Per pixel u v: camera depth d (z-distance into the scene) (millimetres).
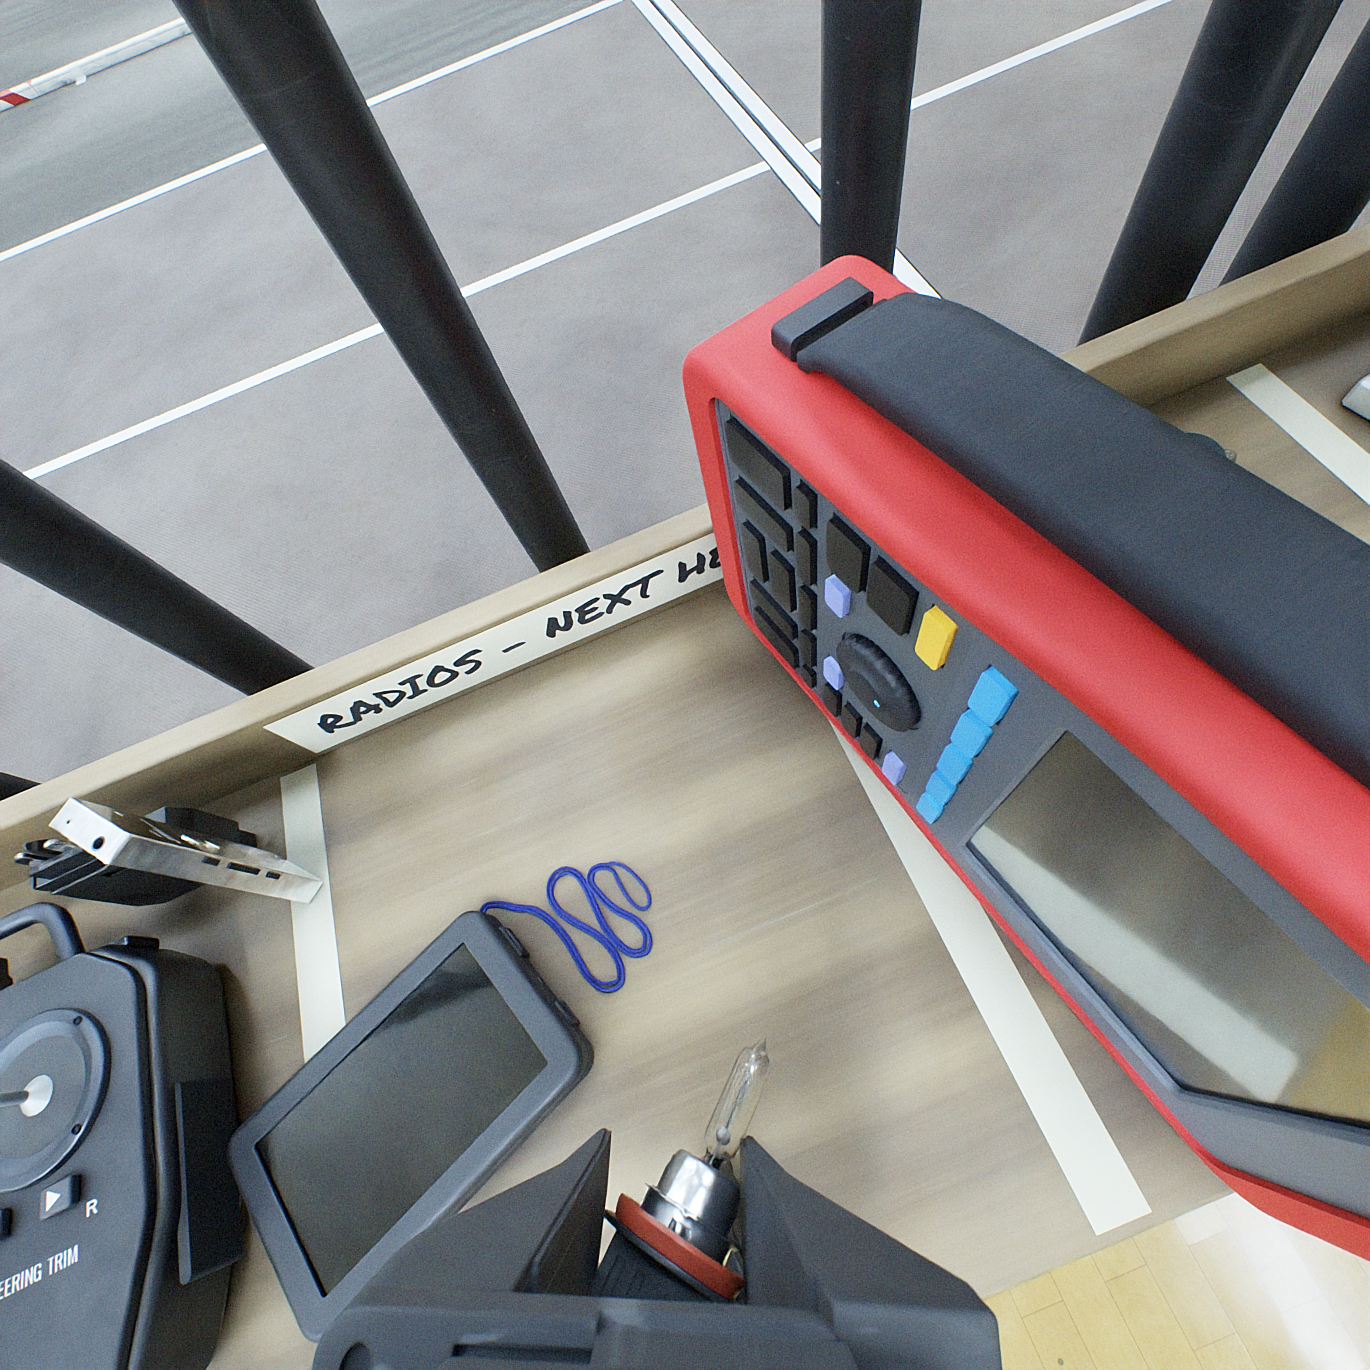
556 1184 119
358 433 660
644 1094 240
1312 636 102
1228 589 108
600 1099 242
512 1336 78
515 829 290
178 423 717
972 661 151
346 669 285
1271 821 103
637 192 748
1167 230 288
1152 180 282
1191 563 111
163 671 576
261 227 858
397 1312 78
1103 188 624
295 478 649
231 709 287
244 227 865
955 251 623
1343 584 105
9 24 3870
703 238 695
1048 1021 229
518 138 840
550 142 823
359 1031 250
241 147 2718
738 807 278
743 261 669
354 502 621
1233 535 112
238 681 312
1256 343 312
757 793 279
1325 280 292
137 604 259
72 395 773
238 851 268
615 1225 134
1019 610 129
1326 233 315
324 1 3205
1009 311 581
